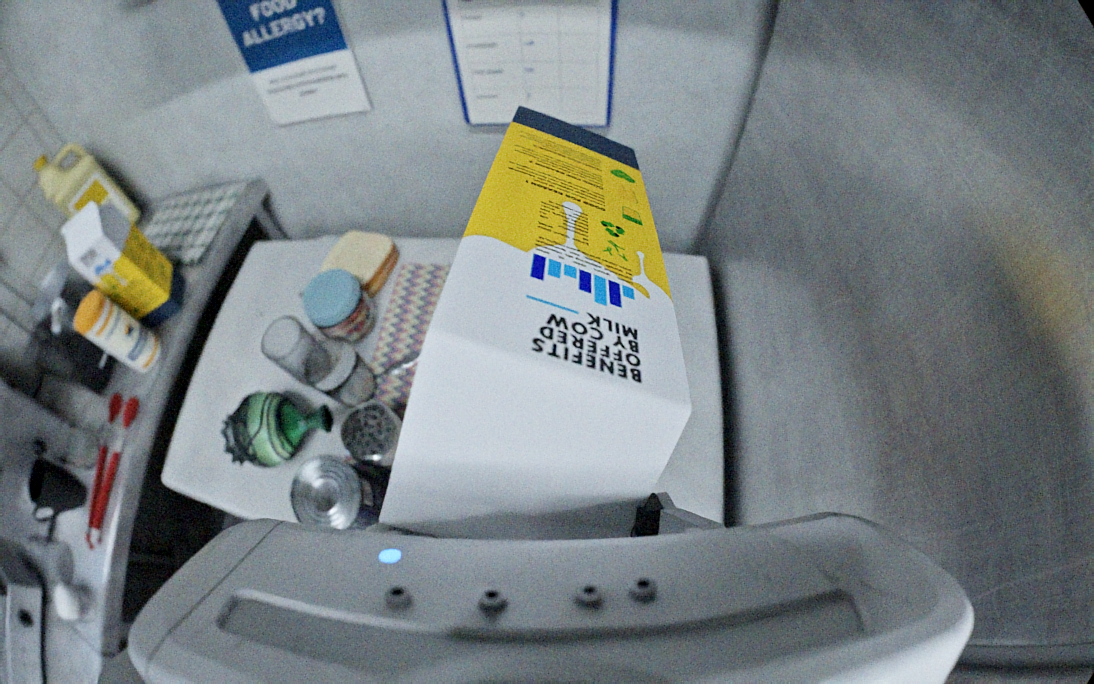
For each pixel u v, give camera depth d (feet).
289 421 1.563
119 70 1.482
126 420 1.601
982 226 0.414
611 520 0.470
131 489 1.560
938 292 0.547
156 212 2.513
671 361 0.476
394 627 0.246
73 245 1.284
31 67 1.120
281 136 2.173
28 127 1.435
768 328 1.387
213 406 1.860
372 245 2.097
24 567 1.131
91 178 1.905
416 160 2.346
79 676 0.940
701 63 1.566
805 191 1.093
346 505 1.245
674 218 2.516
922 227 0.582
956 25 0.335
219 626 0.208
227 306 2.157
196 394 1.899
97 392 1.691
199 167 2.376
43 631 1.012
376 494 1.390
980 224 0.418
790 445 1.136
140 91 1.679
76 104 1.597
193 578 0.246
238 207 2.338
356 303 1.763
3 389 1.089
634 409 0.430
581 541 0.354
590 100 1.795
